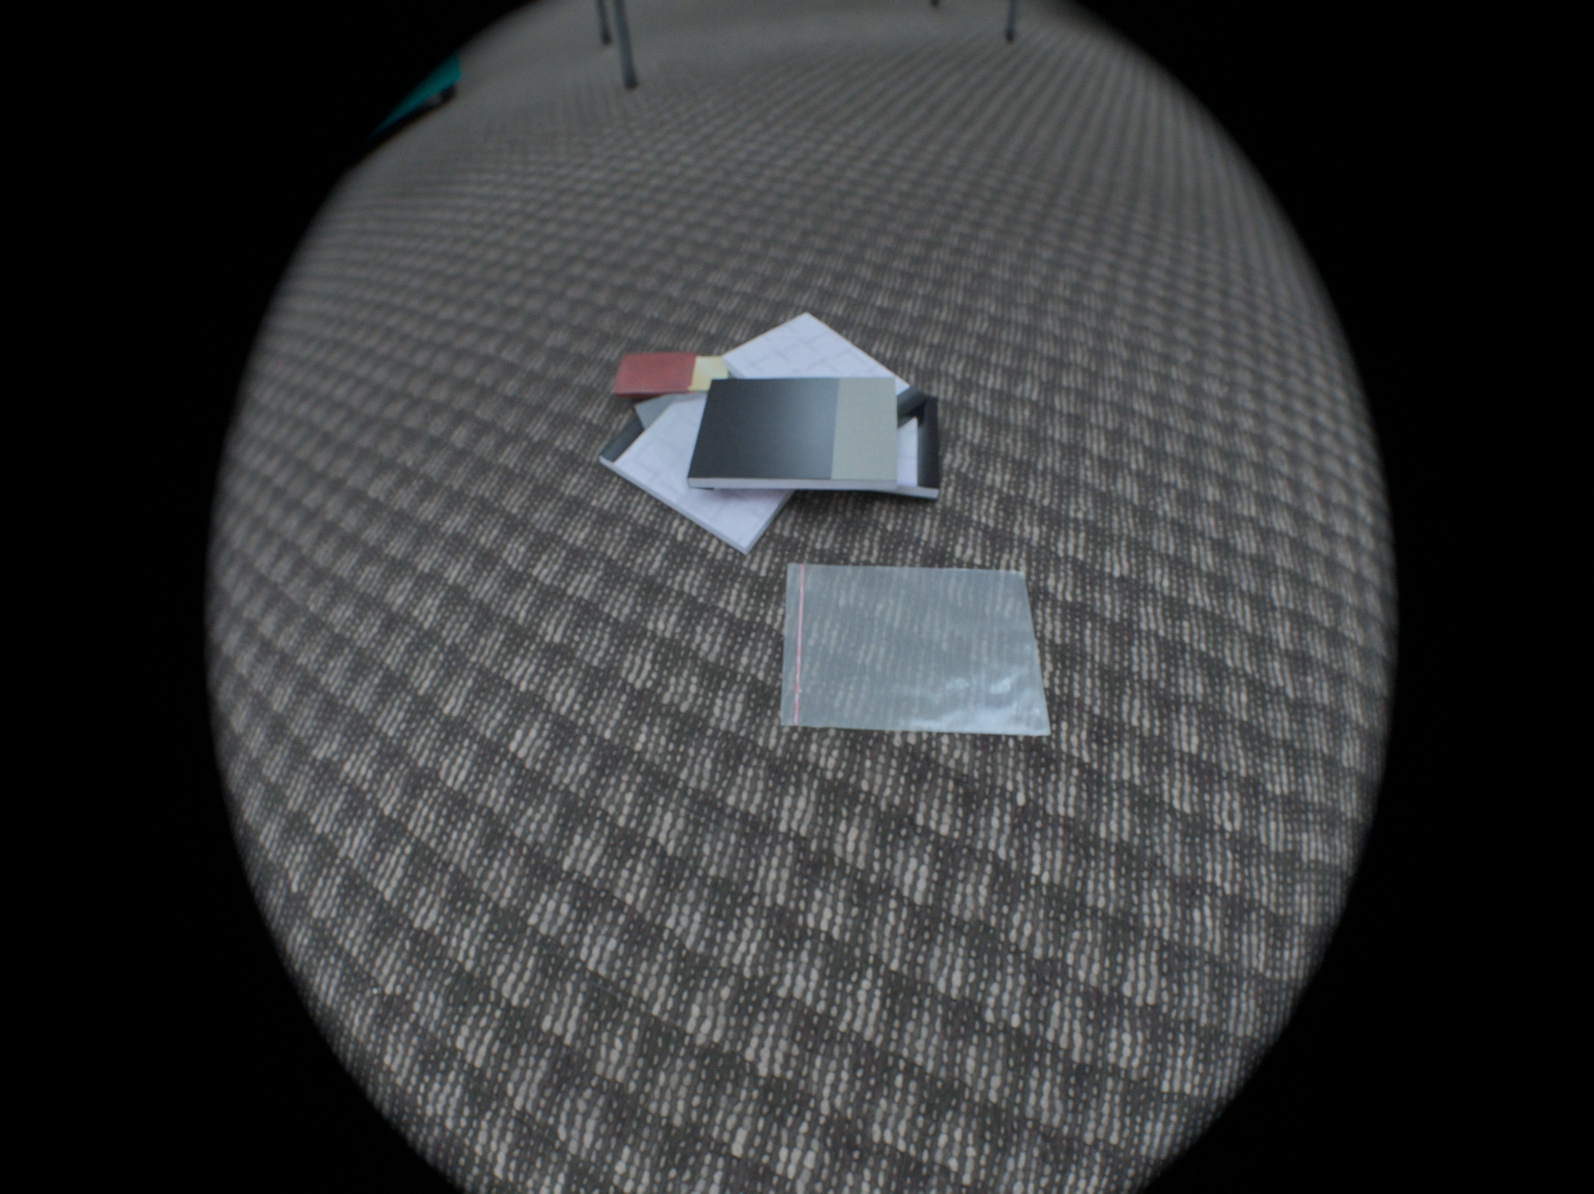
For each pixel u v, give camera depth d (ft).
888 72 3.238
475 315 1.978
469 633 1.317
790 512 1.474
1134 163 2.624
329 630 1.329
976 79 3.211
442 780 1.144
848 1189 0.809
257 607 1.371
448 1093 0.861
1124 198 2.388
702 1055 0.911
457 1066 0.886
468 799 1.125
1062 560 1.386
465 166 2.769
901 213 2.244
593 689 1.243
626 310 1.935
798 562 1.397
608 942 0.999
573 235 2.235
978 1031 0.919
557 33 4.464
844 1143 0.843
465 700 1.233
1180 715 1.183
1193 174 2.639
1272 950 0.937
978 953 0.980
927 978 0.964
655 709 1.218
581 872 1.059
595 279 2.048
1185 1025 0.894
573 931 1.007
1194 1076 0.848
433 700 1.234
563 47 4.064
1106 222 2.252
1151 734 1.165
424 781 1.143
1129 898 1.011
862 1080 0.889
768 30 3.863
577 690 1.242
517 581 1.387
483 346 1.876
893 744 1.171
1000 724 1.187
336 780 1.140
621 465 1.522
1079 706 1.202
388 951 0.976
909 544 1.417
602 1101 0.873
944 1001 0.944
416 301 2.067
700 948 0.995
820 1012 0.942
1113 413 1.645
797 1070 0.899
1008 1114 0.853
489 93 3.545
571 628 1.319
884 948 0.990
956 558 1.394
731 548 1.422
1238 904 0.988
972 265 2.042
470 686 1.250
